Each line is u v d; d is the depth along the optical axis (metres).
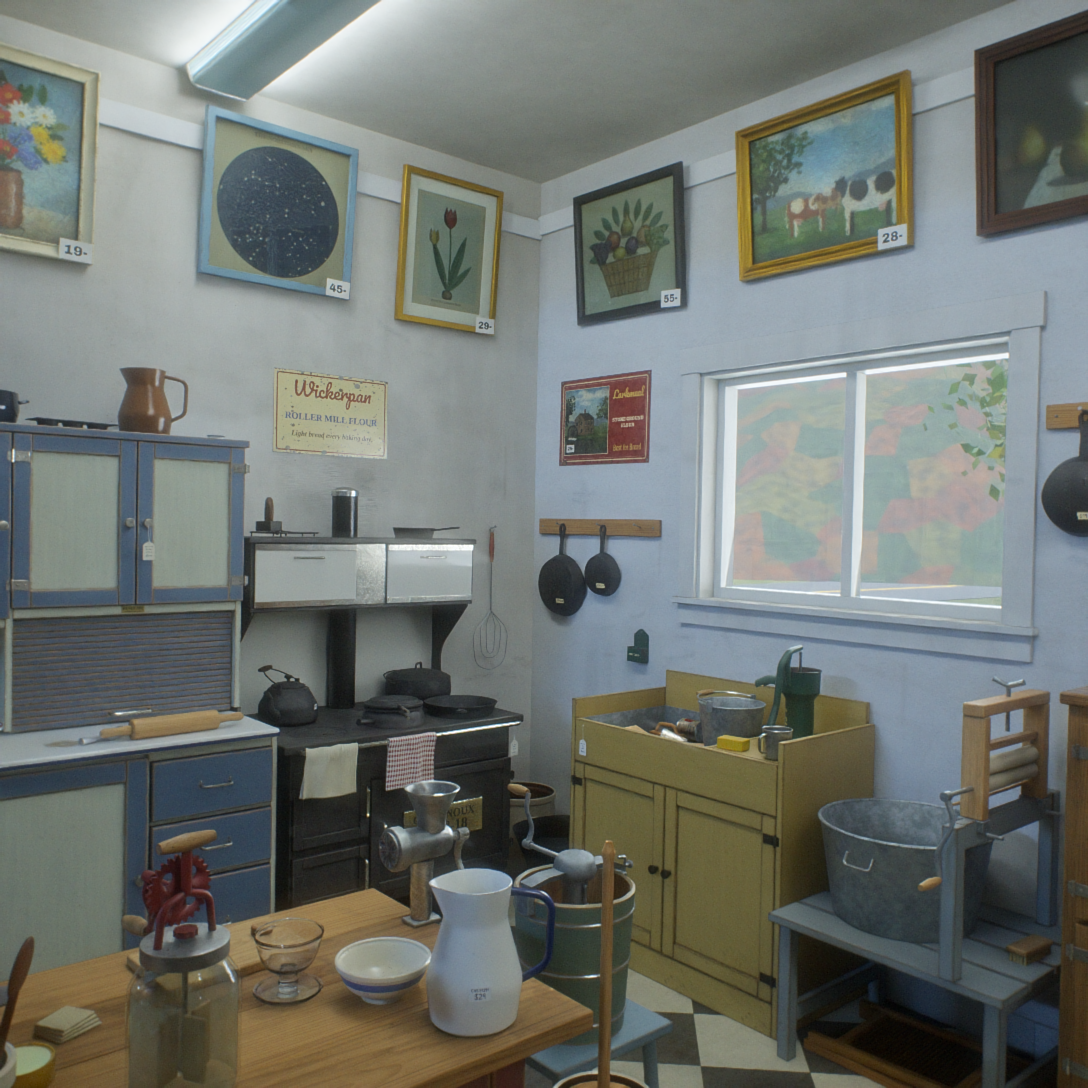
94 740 2.845
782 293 3.575
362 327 4.013
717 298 3.802
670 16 3.075
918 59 3.179
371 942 1.660
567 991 2.086
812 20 3.081
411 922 1.867
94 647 3.080
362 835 3.371
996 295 2.986
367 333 4.029
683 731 3.760
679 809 3.265
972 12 3.015
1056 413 2.834
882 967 3.163
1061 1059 2.371
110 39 3.295
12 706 2.936
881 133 3.227
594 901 2.310
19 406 3.006
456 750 3.642
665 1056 2.862
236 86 3.471
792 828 2.980
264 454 3.757
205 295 3.594
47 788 2.697
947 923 2.444
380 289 4.062
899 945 2.650
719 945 3.136
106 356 3.379
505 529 4.518
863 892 2.716
